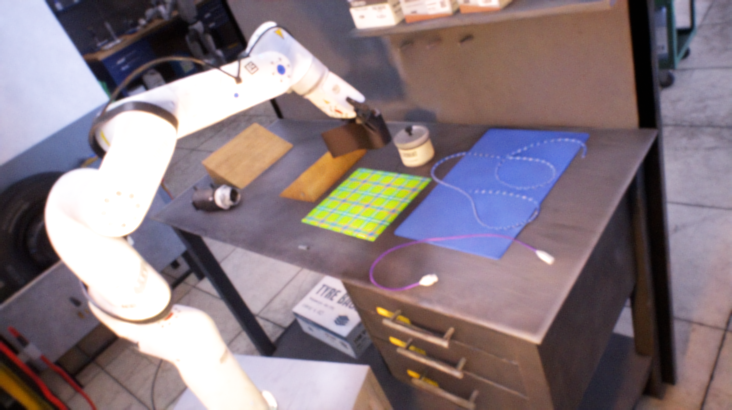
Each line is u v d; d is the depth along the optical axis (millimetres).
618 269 1191
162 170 771
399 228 1146
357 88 1610
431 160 1339
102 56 5440
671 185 2266
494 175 1181
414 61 1405
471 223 1073
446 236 1068
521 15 997
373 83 1553
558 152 1165
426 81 1423
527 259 941
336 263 1131
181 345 893
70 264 788
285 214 1380
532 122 1296
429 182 1259
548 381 916
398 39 1391
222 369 964
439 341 976
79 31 5893
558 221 992
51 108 2693
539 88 1224
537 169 1142
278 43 967
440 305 926
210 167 1647
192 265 2924
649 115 1103
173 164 4688
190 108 847
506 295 891
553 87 1200
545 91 1220
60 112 2725
